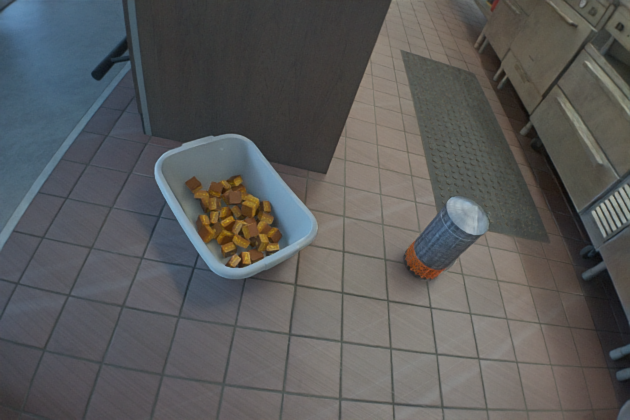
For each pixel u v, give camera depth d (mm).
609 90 1327
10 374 727
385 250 1245
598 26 1470
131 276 961
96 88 1377
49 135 1174
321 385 917
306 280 1094
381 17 907
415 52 2352
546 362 1127
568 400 1056
